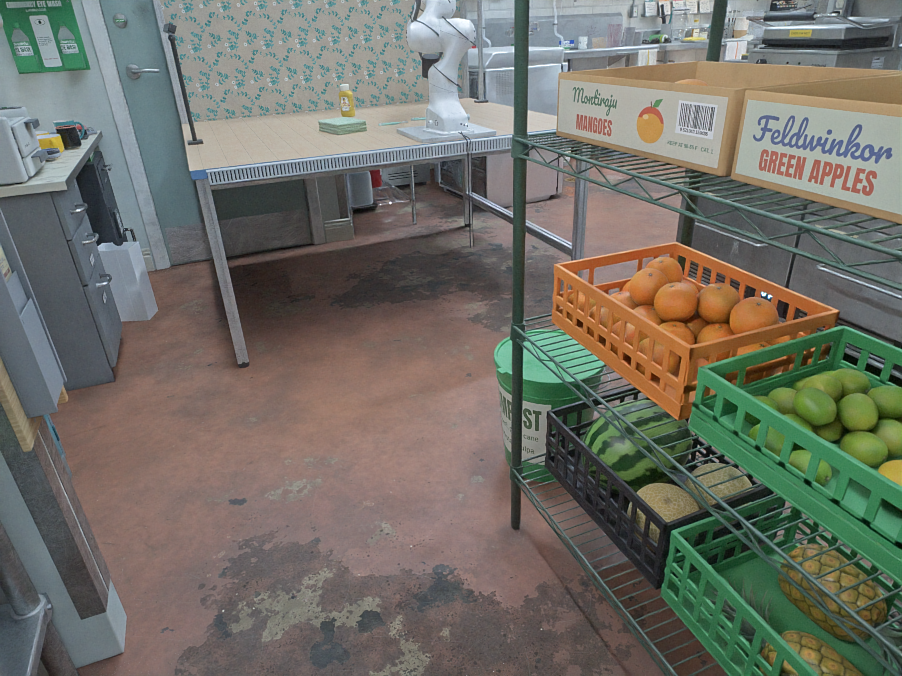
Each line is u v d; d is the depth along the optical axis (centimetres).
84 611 121.6
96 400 220.7
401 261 336.3
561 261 325.9
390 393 216.5
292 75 317.5
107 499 173.1
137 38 294.6
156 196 326.5
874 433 85.9
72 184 226.2
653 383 101.1
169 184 326.4
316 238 367.2
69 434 202.4
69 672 117.1
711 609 99.5
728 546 113.8
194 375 233.8
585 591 138.6
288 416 206.4
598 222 384.3
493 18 511.5
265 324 271.7
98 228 284.6
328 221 366.4
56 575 116.1
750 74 106.2
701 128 79.6
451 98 233.9
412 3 324.9
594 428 133.5
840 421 87.6
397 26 326.8
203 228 342.0
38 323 104.4
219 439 196.3
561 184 435.1
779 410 90.9
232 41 301.1
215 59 301.5
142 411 212.9
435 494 169.2
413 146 224.4
